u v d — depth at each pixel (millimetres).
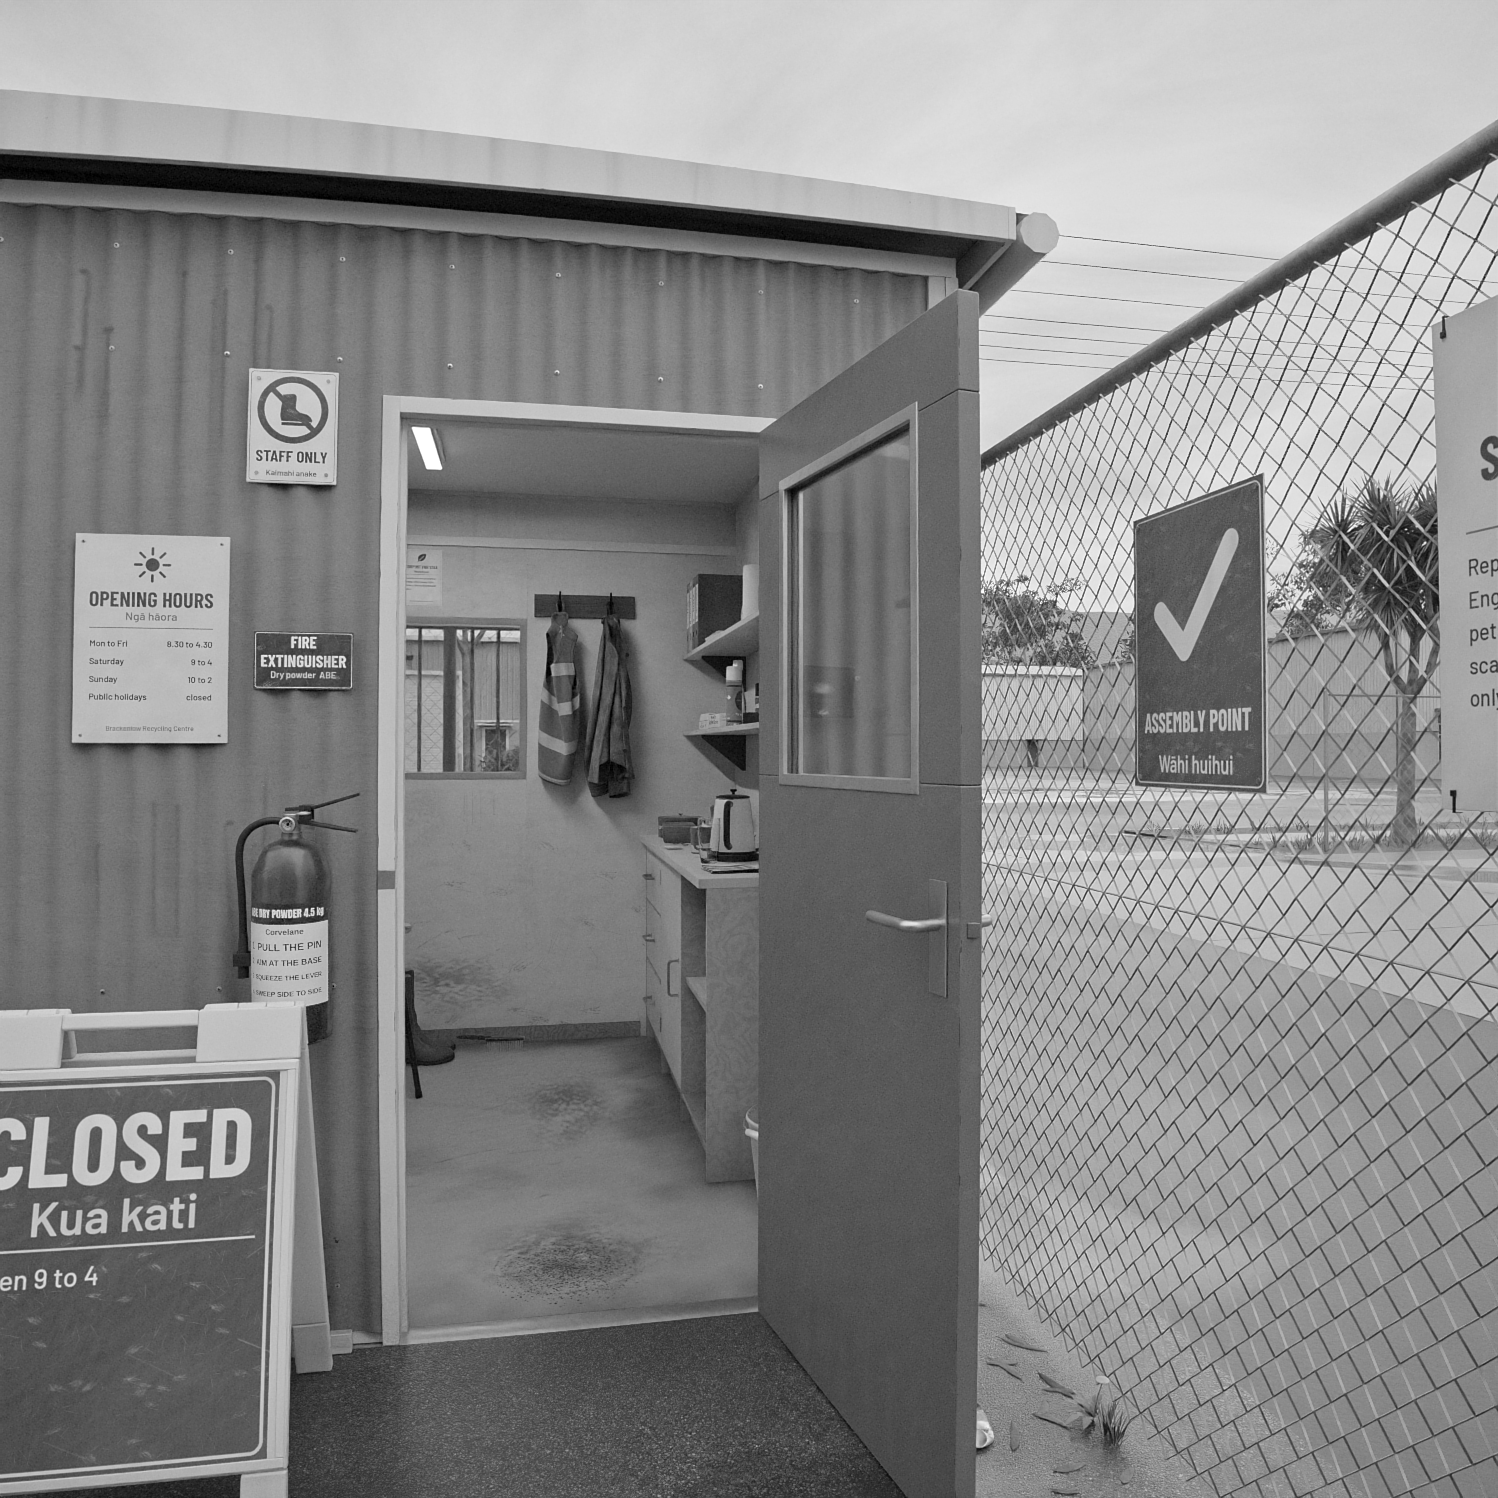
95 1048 2125
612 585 4768
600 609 4737
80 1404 1589
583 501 4746
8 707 2108
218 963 2171
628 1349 2231
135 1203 1697
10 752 2107
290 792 2208
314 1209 2003
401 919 2288
